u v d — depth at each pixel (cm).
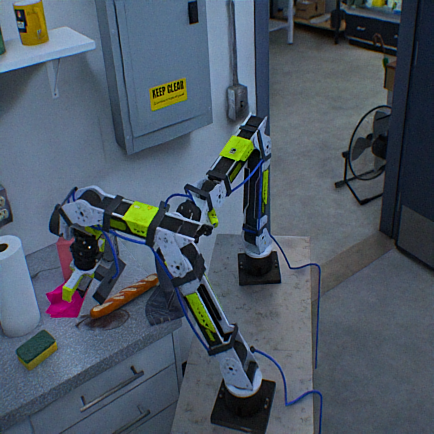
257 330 148.3
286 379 133.3
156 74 171.4
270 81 590.7
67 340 142.7
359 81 567.5
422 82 269.8
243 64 205.6
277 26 693.4
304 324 148.8
